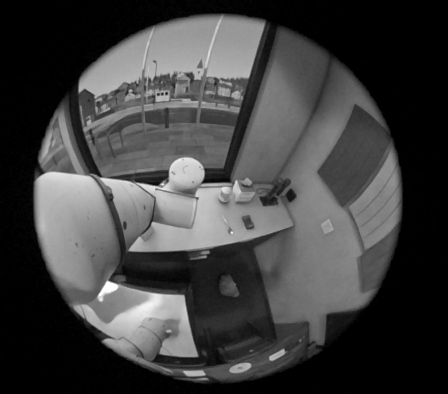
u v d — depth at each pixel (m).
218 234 0.644
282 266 0.871
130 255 0.660
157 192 0.260
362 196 0.226
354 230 0.277
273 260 1.013
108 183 0.078
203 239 0.610
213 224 0.678
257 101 0.436
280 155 0.755
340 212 0.393
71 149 0.212
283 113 0.470
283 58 0.160
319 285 0.422
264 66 0.256
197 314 0.832
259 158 0.751
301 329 0.272
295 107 0.426
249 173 0.862
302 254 0.668
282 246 0.907
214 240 0.617
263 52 0.172
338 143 0.327
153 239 0.545
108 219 0.057
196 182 0.289
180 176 0.276
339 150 0.335
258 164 0.799
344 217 0.362
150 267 1.079
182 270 1.163
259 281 1.200
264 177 0.940
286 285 0.761
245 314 0.883
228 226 0.672
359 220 0.240
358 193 0.263
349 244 0.294
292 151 0.734
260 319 0.822
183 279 1.095
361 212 0.231
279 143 0.660
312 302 0.405
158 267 1.110
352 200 0.308
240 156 0.723
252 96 0.425
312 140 0.530
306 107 0.411
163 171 0.784
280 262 0.907
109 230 0.055
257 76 0.318
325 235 0.492
